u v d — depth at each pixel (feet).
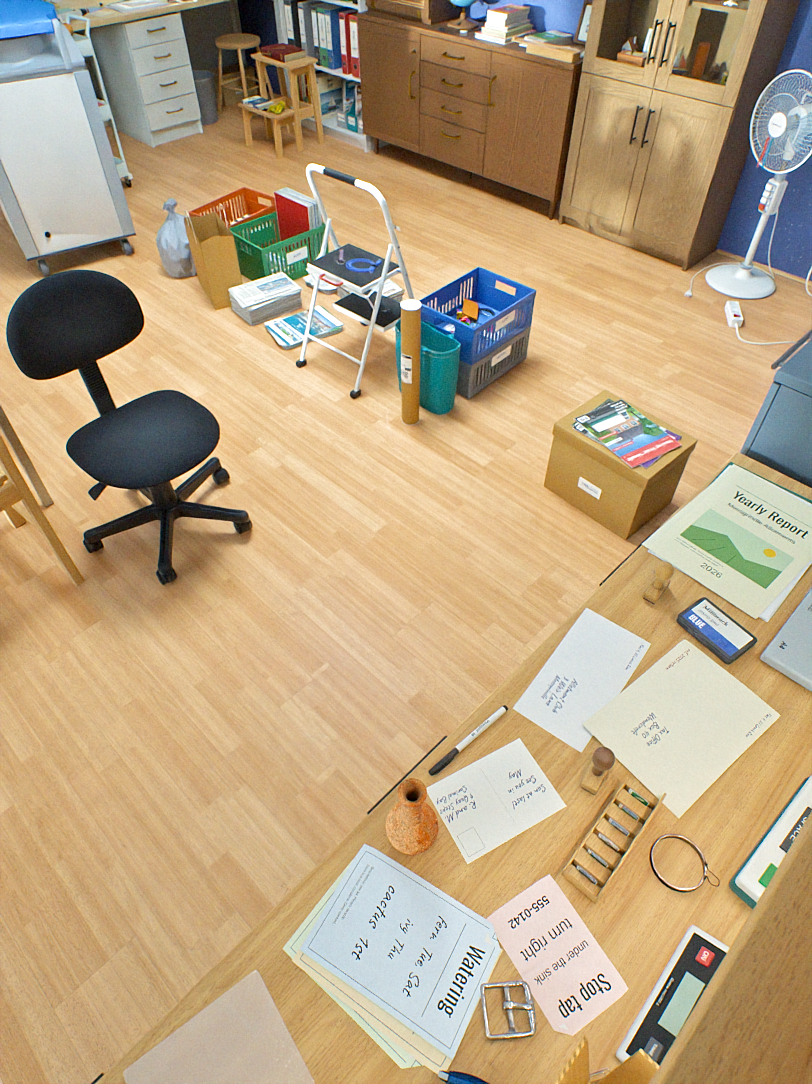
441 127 13.447
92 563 7.466
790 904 1.234
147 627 6.904
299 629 6.878
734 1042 1.101
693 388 9.504
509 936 2.565
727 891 2.664
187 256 11.309
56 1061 4.585
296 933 2.575
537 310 10.893
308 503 8.058
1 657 6.680
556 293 11.241
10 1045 4.644
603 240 12.490
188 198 13.821
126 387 9.595
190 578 7.320
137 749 6.044
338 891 2.664
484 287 9.734
